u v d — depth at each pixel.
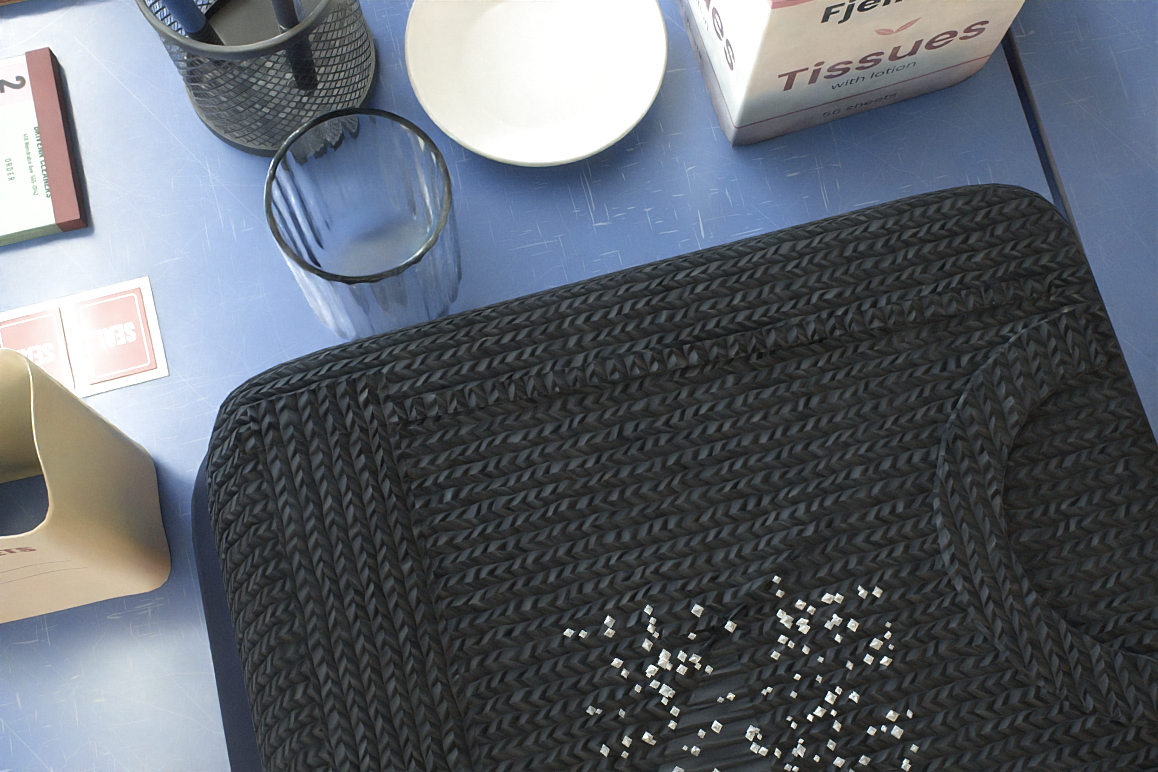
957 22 0.576
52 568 0.512
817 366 0.517
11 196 0.623
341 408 0.514
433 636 0.495
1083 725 0.487
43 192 0.623
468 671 0.494
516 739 0.488
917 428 0.511
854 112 0.637
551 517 0.505
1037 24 0.650
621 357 0.517
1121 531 0.502
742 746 0.487
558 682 0.493
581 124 0.627
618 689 0.492
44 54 0.637
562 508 0.506
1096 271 0.624
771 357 0.518
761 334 0.518
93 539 0.494
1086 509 0.504
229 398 0.525
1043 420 0.512
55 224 0.621
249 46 0.542
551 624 0.497
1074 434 0.511
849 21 0.545
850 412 0.513
